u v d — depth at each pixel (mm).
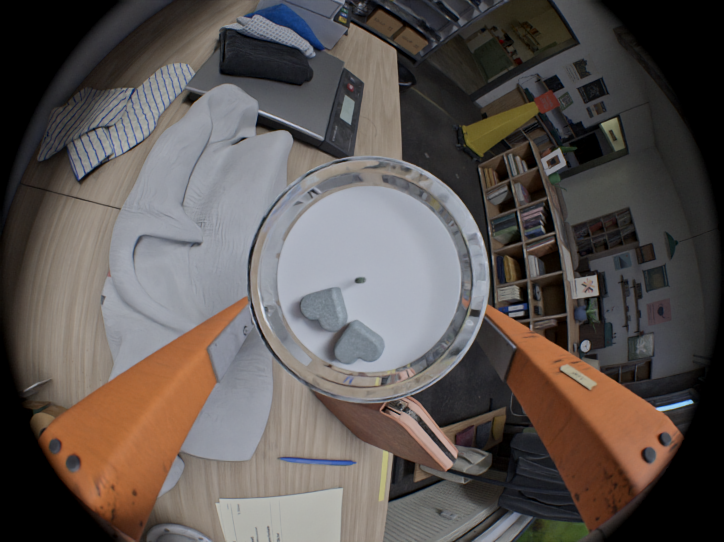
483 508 1050
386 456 438
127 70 272
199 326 80
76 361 198
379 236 103
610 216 3671
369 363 104
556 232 1944
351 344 97
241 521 263
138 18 248
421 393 1704
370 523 379
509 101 3183
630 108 2348
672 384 1964
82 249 231
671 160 2097
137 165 294
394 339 102
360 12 2113
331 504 352
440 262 99
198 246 308
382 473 424
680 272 2330
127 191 283
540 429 51
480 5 1915
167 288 263
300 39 408
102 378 220
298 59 416
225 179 332
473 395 2031
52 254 195
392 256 102
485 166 2802
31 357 141
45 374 154
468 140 2644
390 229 103
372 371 104
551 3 1438
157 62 312
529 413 58
